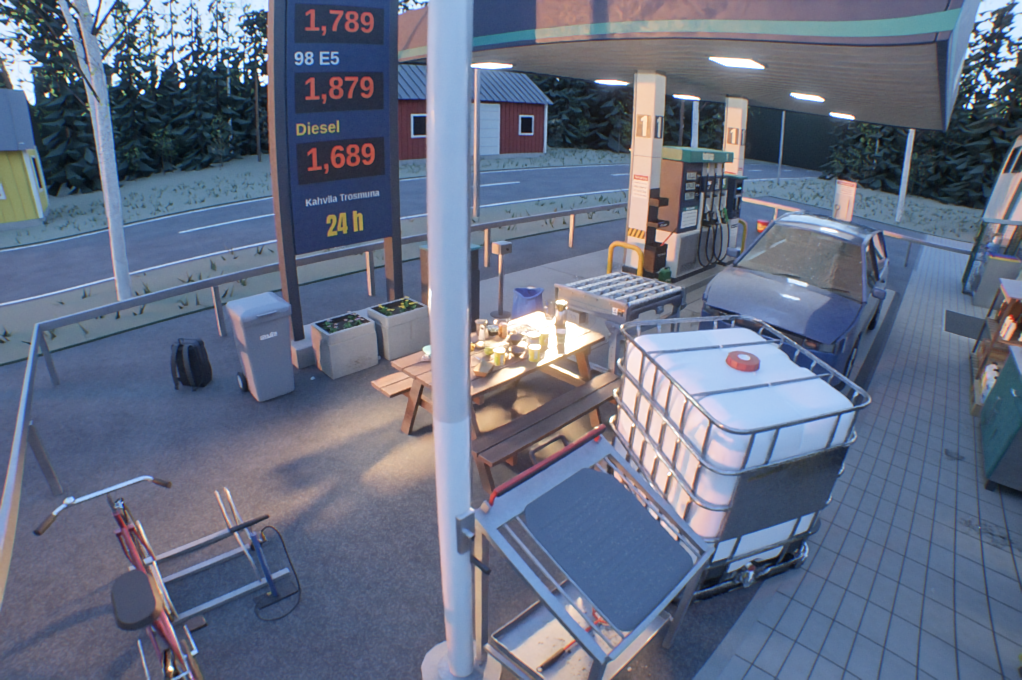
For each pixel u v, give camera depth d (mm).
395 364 3631
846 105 6067
